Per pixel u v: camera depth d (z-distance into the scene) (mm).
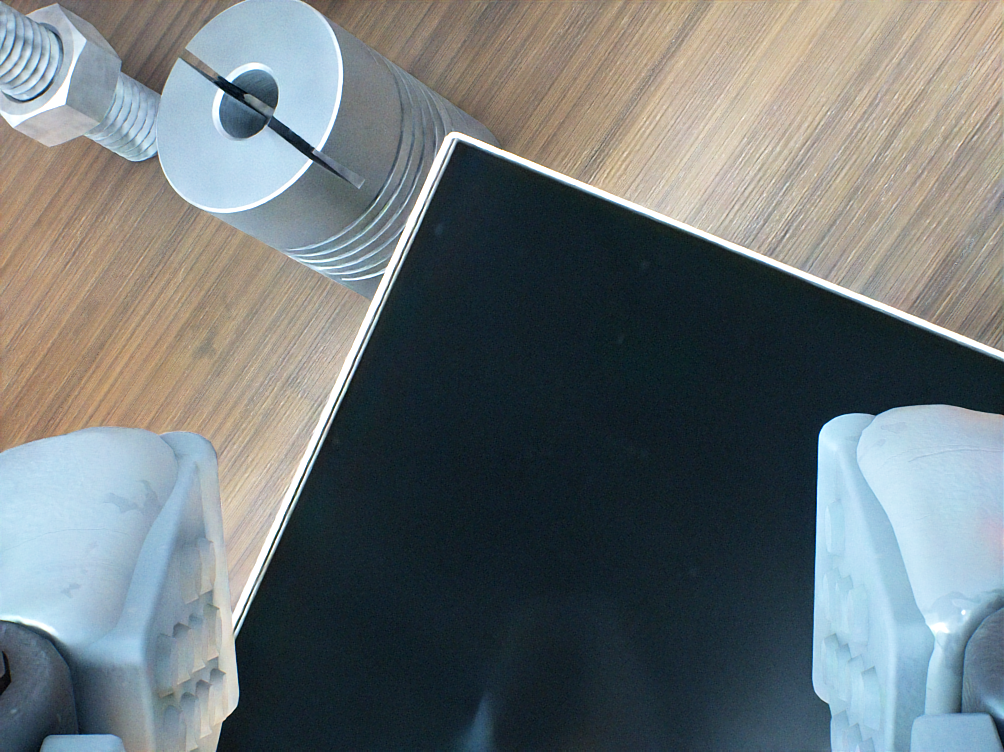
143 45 336
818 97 280
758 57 286
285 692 197
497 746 193
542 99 300
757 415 192
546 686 192
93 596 122
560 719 192
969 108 270
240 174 272
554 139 297
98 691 121
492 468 196
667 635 191
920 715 121
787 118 282
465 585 195
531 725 192
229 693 143
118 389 322
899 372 190
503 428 197
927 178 271
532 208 199
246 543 304
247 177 272
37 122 311
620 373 195
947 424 134
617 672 191
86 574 124
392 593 196
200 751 135
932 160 271
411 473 198
